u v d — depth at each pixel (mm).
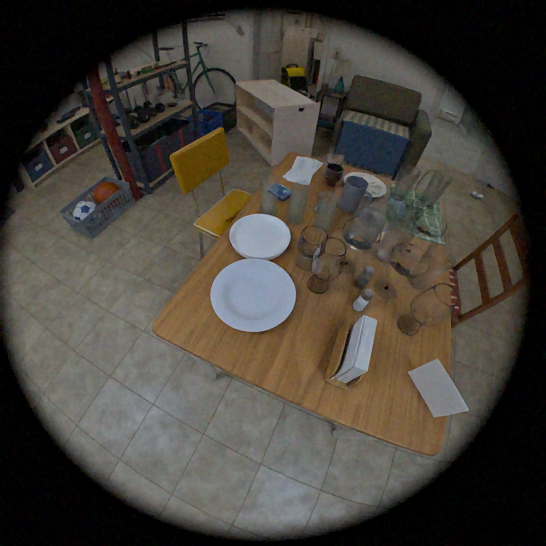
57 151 2284
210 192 2160
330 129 2773
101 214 1769
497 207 2331
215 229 1216
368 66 2324
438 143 3215
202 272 724
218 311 611
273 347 595
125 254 1694
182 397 1161
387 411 511
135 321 1392
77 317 1382
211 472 972
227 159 1261
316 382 549
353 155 1398
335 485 951
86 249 1710
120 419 1075
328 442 1063
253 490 936
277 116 2061
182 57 3014
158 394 1161
